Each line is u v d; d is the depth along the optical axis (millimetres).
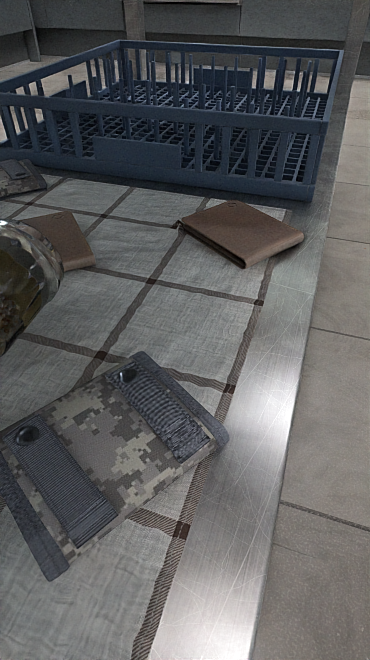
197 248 461
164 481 244
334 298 716
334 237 870
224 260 443
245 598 212
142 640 198
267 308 384
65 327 364
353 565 404
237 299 393
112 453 253
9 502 231
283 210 528
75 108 562
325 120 482
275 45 1995
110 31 2191
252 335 356
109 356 338
